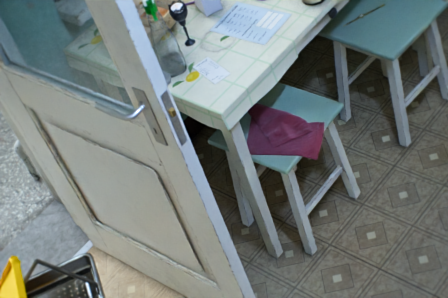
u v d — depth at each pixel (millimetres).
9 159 3603
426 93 3233
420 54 3217
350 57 3487
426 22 2836
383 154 3077
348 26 2927
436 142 3050
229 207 3092
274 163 2570
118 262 3048
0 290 2683
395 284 2687
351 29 2911
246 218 2976
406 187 2944
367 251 2801
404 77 3324
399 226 2837
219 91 2383
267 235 2793
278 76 2449
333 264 2801
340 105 2670
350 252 2816
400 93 2925
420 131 3107
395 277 2705
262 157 2600
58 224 3259
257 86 2395
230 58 2472
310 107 2698
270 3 2606
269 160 2584
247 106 2391
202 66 2479
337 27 2938
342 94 3146
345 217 2922
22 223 3314
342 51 3004
